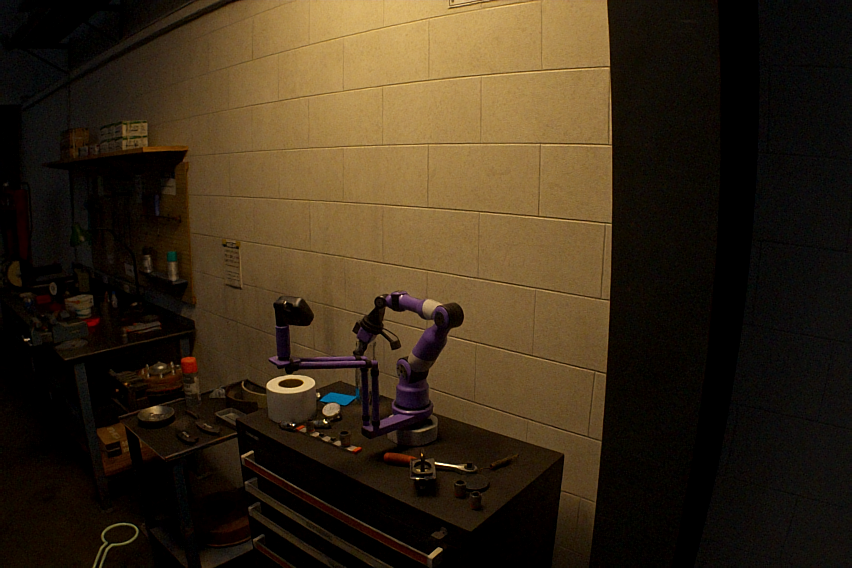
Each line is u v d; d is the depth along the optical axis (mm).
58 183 4655
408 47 1805
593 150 1467
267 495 1673
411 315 1992
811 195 1130
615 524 1216
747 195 1193
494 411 1826
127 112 3353
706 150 899
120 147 2970
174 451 1912
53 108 4566
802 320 1187
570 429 1653
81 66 3918
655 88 926
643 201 999
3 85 5327
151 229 3258
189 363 2252
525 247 1656
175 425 2115
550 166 1558
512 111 1604
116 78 3431
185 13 2717
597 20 1385
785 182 1165
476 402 1869
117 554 2424
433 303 1526
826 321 1149
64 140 3732
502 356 1772
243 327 2739
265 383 2692
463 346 1866
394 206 1960
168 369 2493
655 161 964
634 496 1166
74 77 3982
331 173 2142
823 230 1125
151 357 3627
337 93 2054
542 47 1504
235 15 2414
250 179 2502
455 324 1485
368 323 1661
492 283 1752
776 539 1279
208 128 2688
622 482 1178
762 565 1309
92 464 2691
